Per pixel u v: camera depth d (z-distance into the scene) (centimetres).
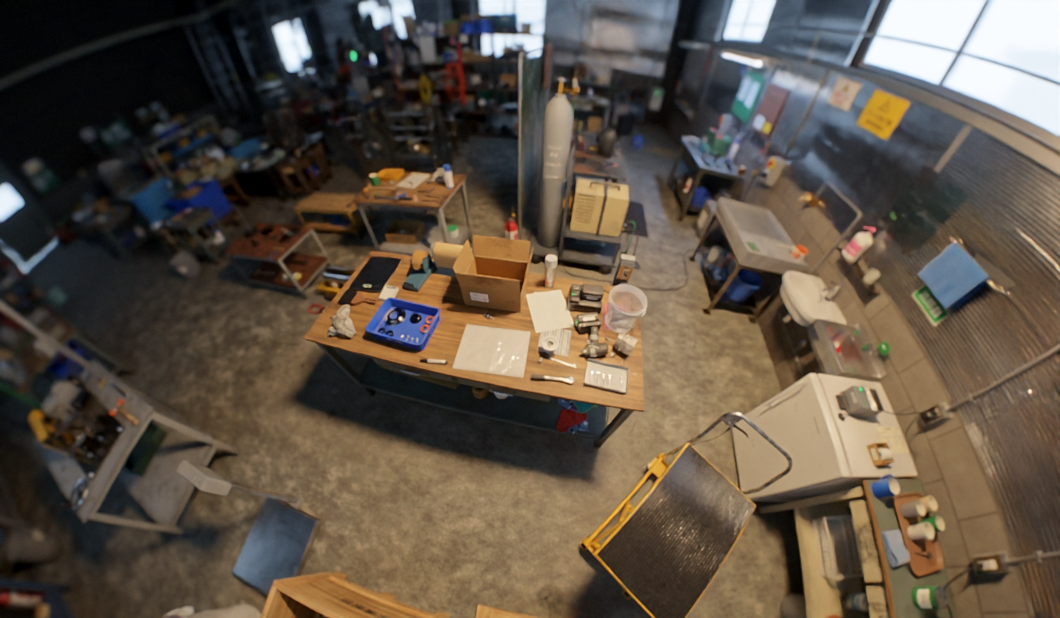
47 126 280.7
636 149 557.9
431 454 181.6
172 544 115.7
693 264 319.7
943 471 79.3
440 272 175.1
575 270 303.3
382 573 133.8
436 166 397.3
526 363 137.1
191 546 118.9
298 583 96.7
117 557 96.4
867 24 129.5
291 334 236.9
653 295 284.1
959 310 85.6
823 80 177.1
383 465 174.3
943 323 93.6
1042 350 46.8
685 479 120.4
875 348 134.7
